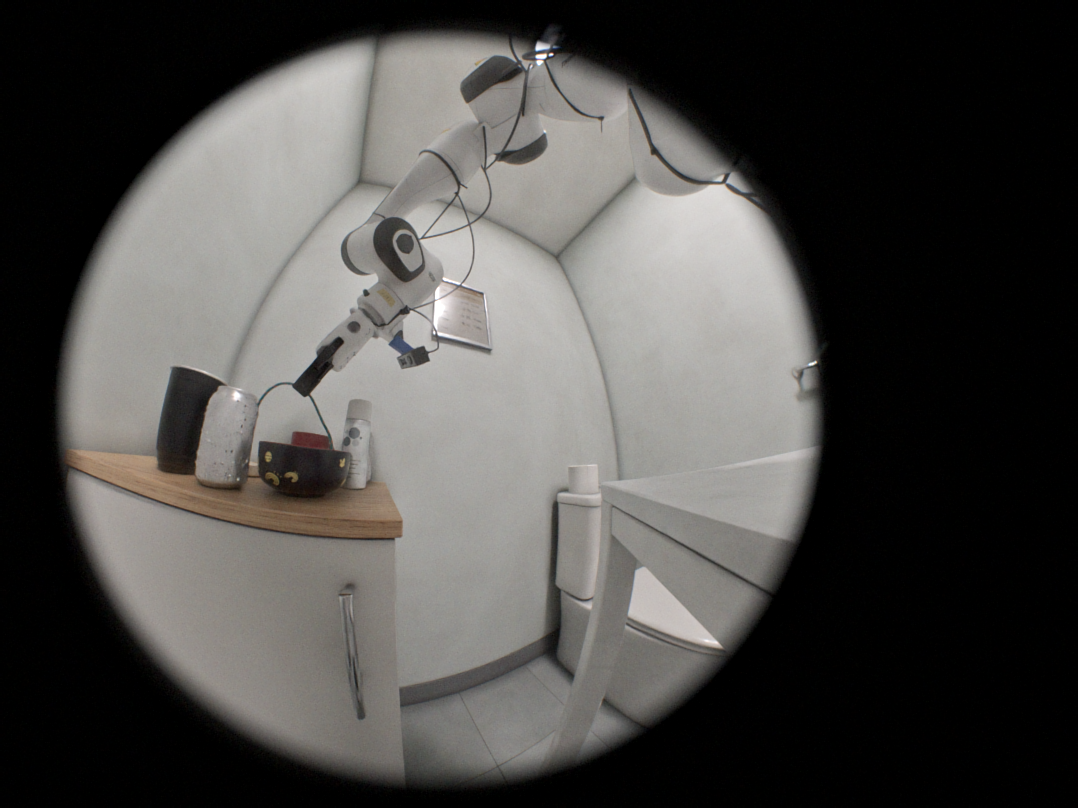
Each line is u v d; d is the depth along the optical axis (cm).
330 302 55.5
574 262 117.8
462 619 43.0
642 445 74.7
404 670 32.3
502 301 83.6
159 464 11.6
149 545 6.6
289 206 38.9
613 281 89.3
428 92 33.6
